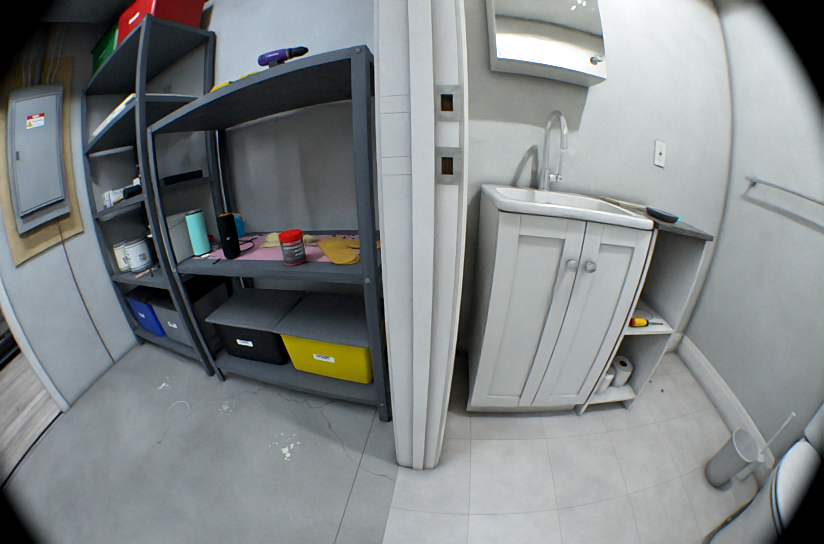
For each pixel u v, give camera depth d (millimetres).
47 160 412
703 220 782
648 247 579
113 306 1091
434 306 495
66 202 625
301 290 1348
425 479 749
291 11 719
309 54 824
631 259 594
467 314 1249
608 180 862
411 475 765
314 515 610
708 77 447
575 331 730
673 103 606
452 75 318
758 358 445
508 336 775
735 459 293
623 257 602
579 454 741
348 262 770
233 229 830
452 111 358
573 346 754
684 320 1030
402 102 349
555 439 827
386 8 275
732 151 555
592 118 768
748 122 376
